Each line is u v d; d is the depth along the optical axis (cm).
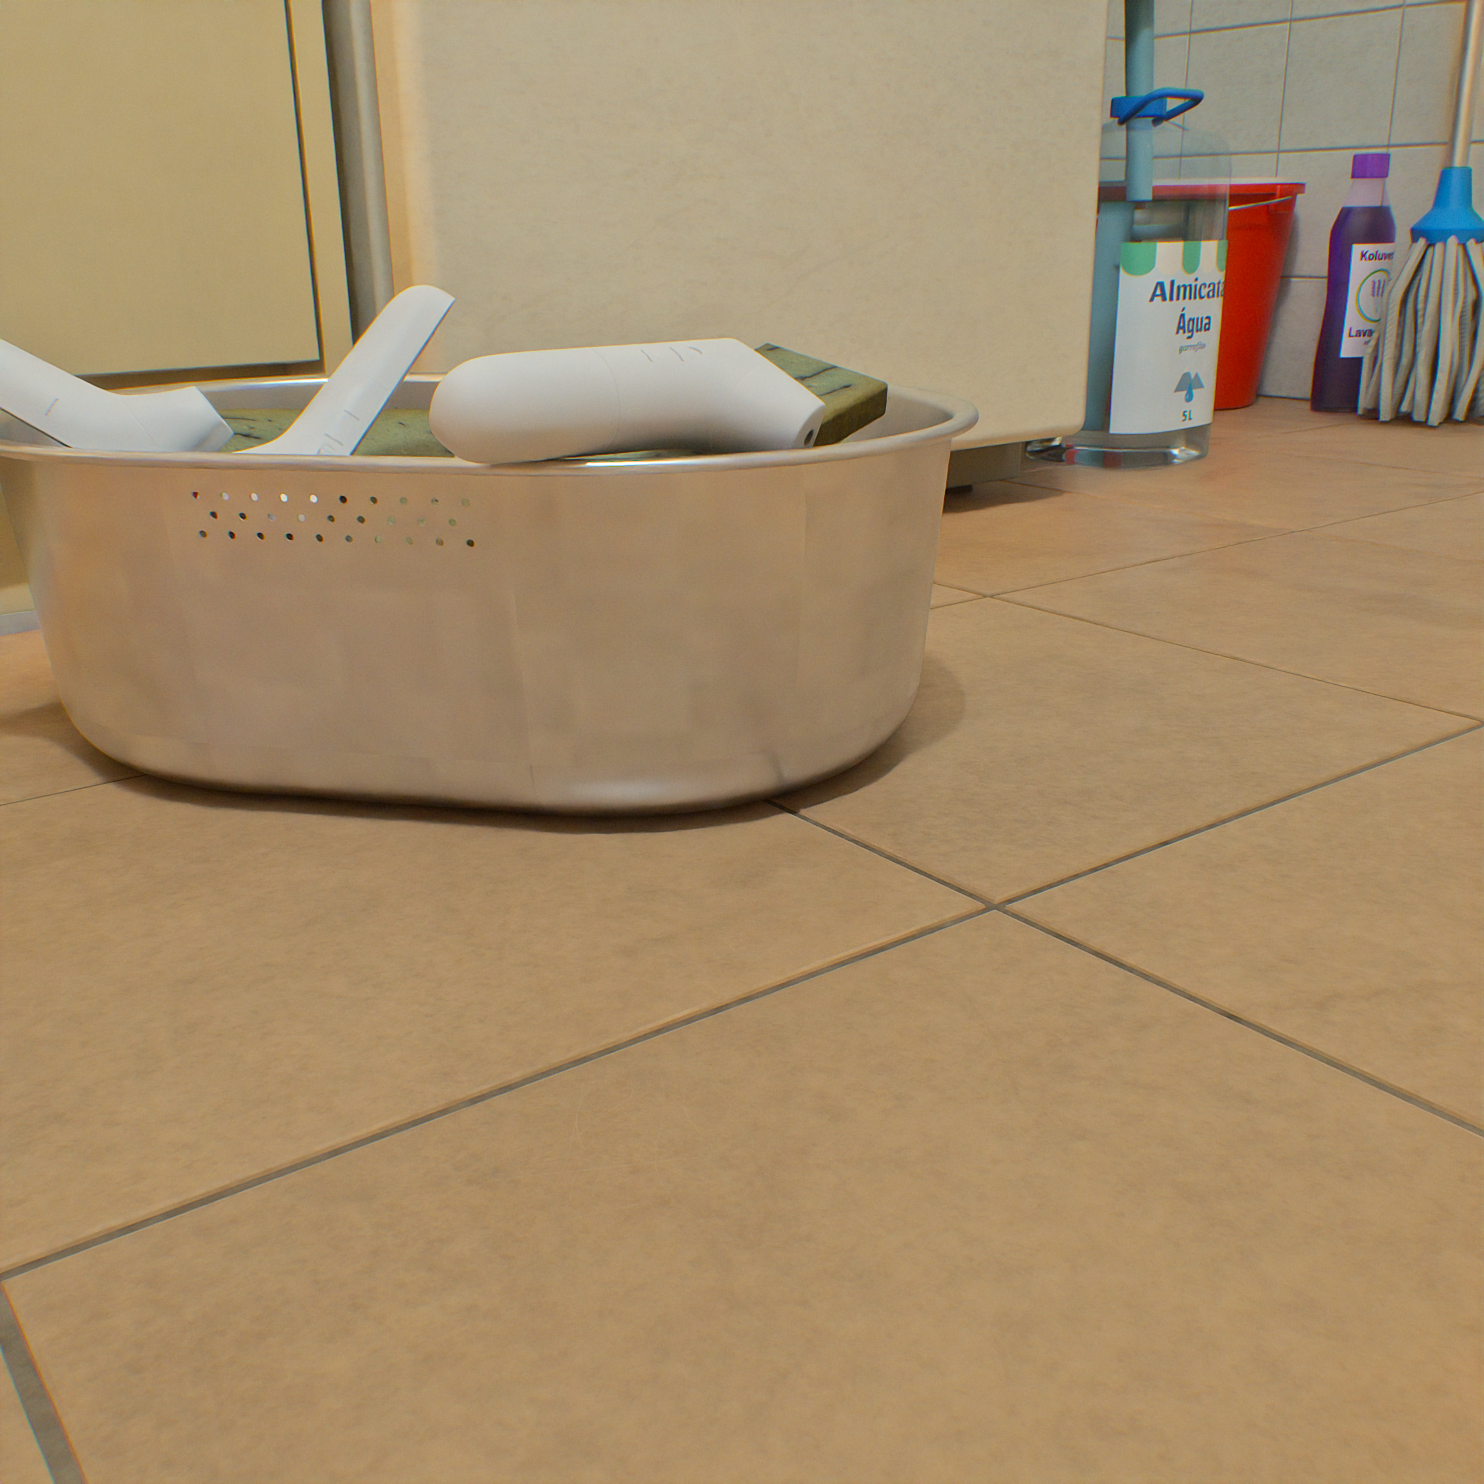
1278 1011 46.4
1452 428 168.7
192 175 85.4
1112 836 59.6
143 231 84.6
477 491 54.6
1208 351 144.1
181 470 56.9
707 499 54.8
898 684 64.5
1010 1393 31.5
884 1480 29.4
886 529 59.9
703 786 59.6
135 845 60.1
